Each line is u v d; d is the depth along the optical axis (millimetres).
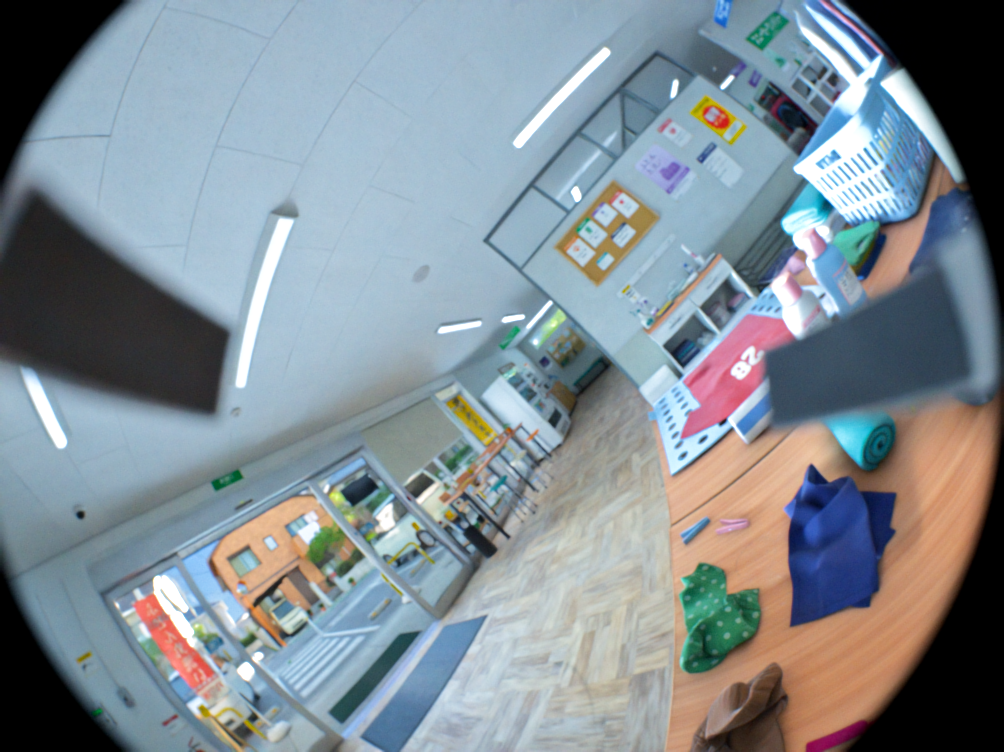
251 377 1838
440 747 862
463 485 3892
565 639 1294
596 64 1499
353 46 691
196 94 421
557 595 1773
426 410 5209
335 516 2942
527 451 6144
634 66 1796
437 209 2089
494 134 1767
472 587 2992
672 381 2281
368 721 1357
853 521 153
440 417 5312
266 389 2081
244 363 1605
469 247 2920
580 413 7007
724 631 201
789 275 365
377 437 4112
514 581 2443
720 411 638
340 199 1391
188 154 577
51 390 418
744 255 1955
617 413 4454
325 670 3068
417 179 1688
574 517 2721
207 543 2835
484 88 1333
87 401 667
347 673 2572
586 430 5233
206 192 763
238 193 897
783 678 101
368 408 4264
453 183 1960
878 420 155
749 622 198
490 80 1296
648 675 721
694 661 199
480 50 1052
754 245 1884
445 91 1206
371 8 561
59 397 479
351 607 7093
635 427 3348
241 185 881
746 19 1010
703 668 185
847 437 205
